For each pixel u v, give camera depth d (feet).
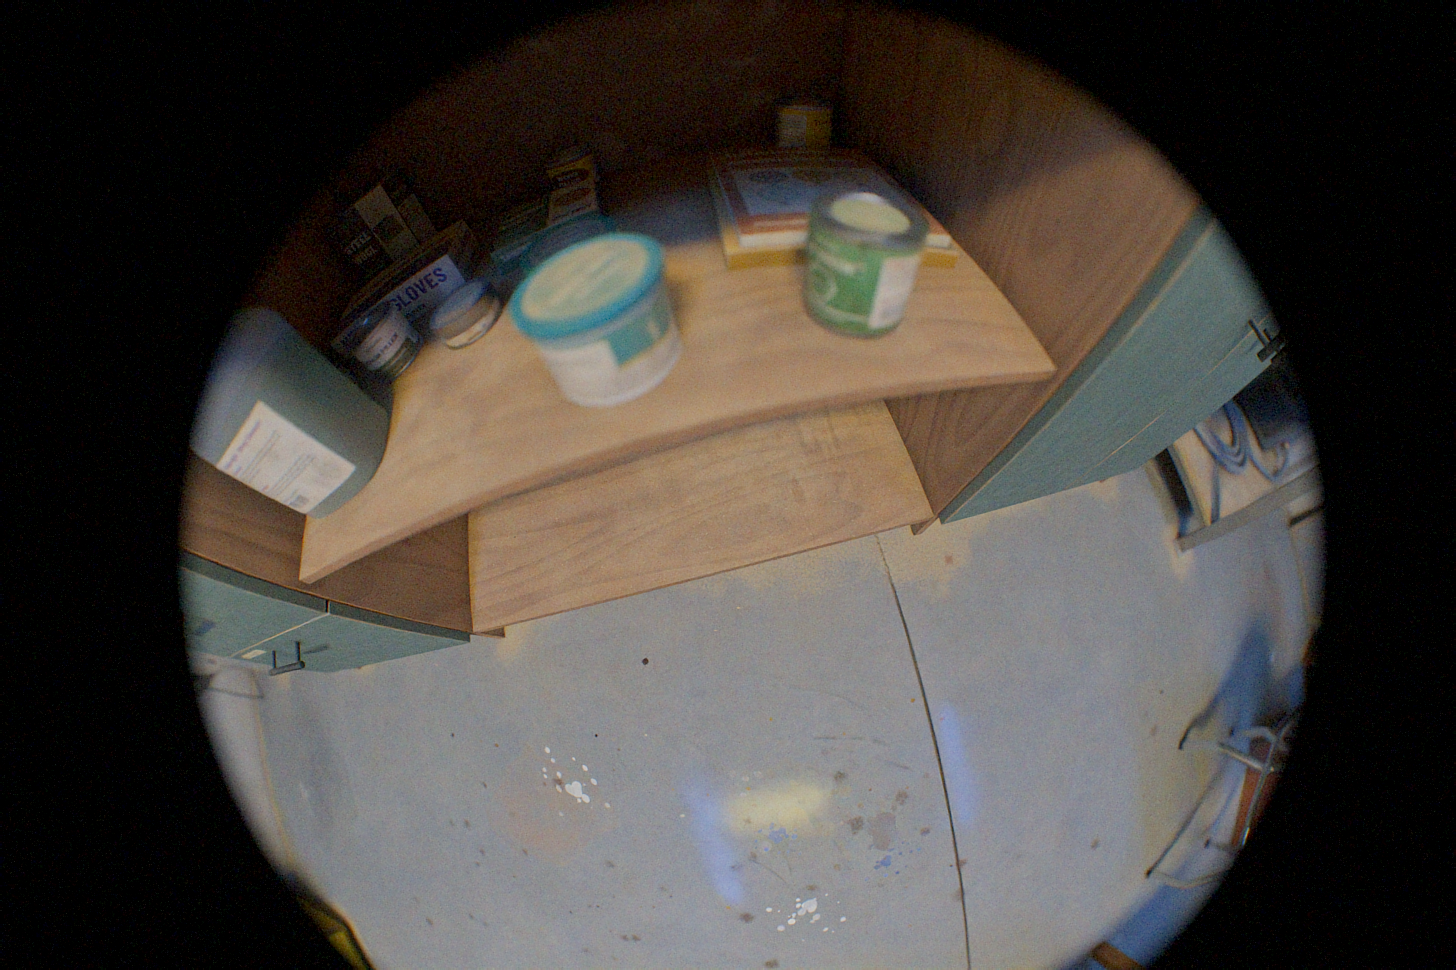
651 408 0.907
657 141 1.293
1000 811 1.911
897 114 0.911
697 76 0.950
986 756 2.027
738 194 1.026
